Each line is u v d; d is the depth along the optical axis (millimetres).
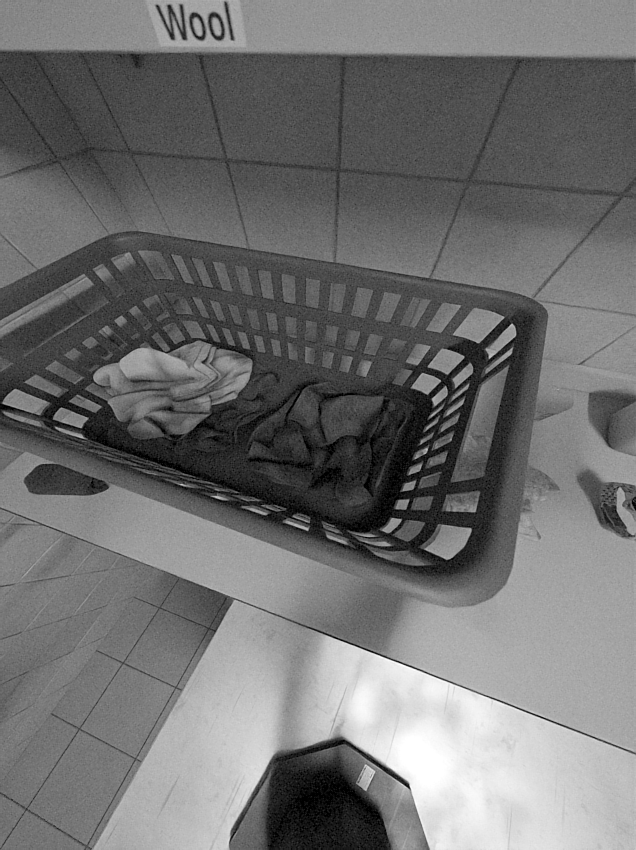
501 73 258
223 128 357
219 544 400
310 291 556
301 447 427
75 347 411
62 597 752
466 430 295
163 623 1040
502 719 373
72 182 428
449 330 371
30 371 375
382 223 403
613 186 302
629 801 334
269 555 391
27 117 363
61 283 370
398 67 272
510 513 179
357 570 164
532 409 226
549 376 531
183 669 968
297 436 444
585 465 458
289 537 173
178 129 373
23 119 359
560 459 465
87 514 426
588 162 291
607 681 315
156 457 473
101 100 368
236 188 419
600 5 109
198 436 410
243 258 379
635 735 292
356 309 563
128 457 344
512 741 362
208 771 352
